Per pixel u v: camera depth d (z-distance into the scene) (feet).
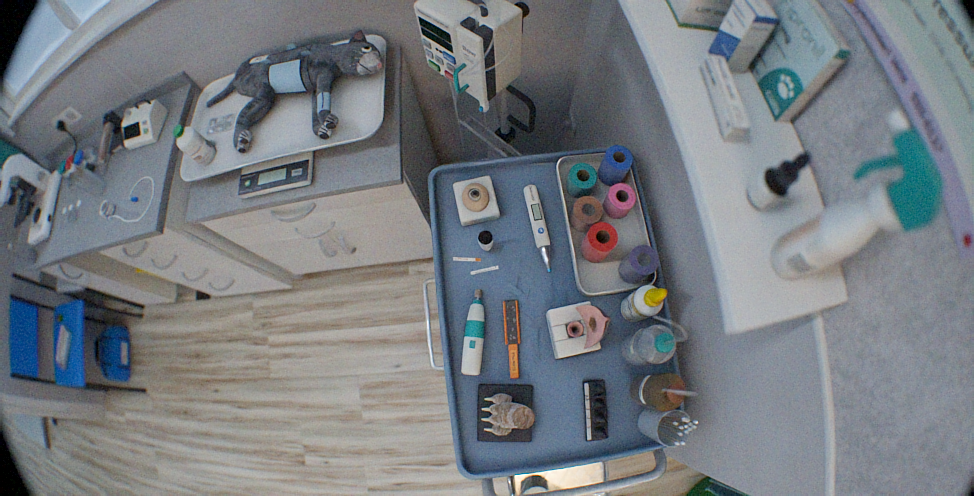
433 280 2.721
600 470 2.744
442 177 2.693
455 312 2.450
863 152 0.845
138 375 5.019
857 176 0.662
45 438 4.320
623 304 2.357
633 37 2.404
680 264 2.342
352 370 5.088
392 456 4.770
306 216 3.429
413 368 5.089
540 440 2.230
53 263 2.561
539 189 2.656
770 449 1.404
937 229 0.592
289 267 4.781
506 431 2.136
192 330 5.247
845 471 0.914
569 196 2.627
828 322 1.095
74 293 4.588
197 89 3.082
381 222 3.832
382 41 3.033
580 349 2.213
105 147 2.536
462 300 2.469
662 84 1.200
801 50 0.905
